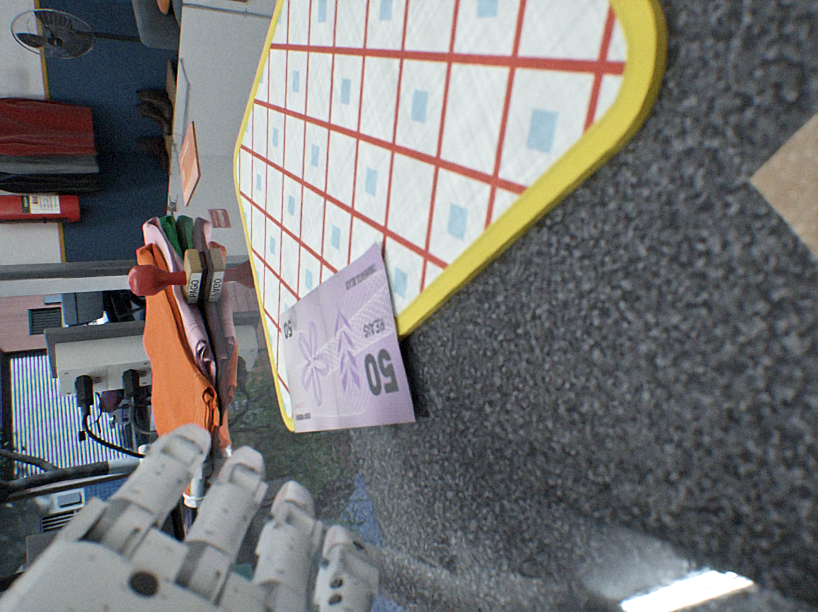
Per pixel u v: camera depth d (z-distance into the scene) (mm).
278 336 370
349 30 246
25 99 3979
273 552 159
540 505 173
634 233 136
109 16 3810
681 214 125
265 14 351
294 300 337
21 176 4004
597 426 151
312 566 364
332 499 323
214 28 460
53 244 3970
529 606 182
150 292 557
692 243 124
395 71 216
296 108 307
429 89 197
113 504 140
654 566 139
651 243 132
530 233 167
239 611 124
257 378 439
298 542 167
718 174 118
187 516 829
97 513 128
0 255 3794
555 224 158
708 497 126
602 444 150
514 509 184
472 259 184
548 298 163
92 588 107
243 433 494
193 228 609
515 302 175
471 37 175
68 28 3392
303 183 308
